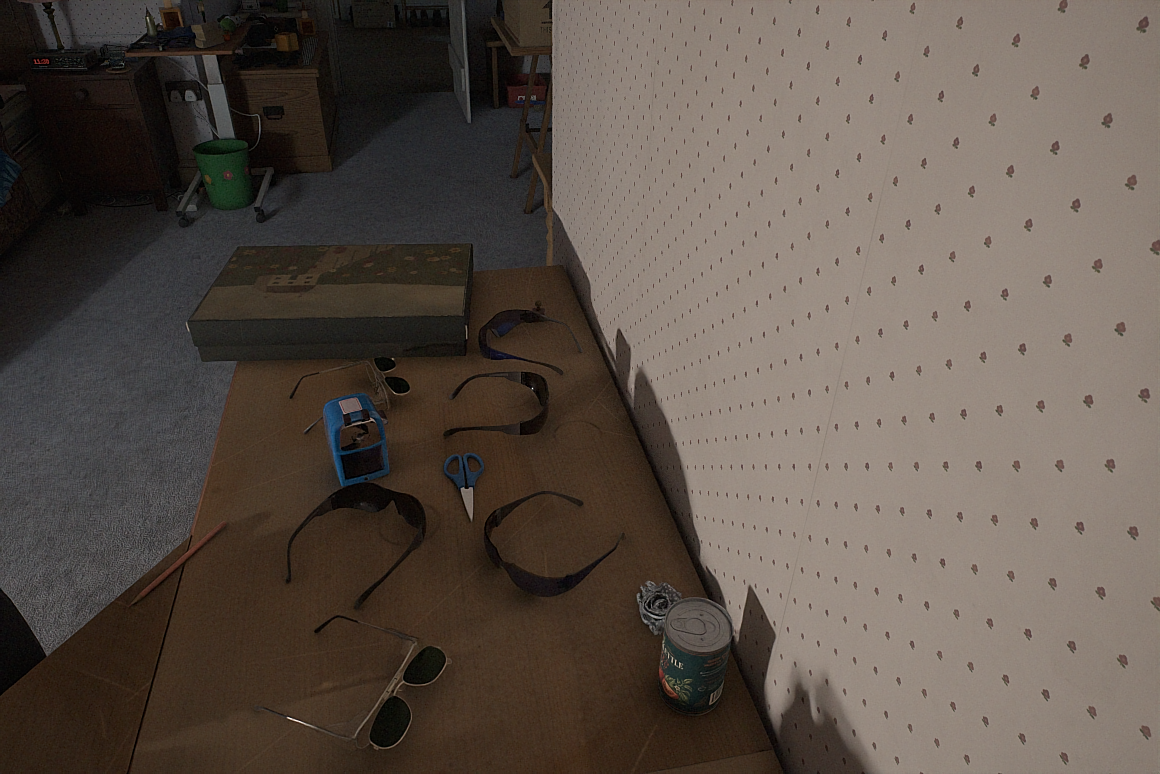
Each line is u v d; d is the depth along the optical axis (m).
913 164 0.498
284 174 4.244
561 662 0.873
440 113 5.249
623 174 1.180
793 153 0.652
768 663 0.811
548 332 1.465
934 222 0.483
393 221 3.739
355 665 0.866
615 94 1.181
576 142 1.488
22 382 2.591
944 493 0.499
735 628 0.897
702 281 0.893
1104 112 0.358
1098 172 0.364
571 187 1.577
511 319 1.459
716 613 0.807
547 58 5.681
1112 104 0.354
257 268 1.483
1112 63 0.352
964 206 0.455
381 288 1.424
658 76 0.975
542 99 5.379
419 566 0.986
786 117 0.658
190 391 2.563
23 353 2.736
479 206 3.910
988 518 0.461
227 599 0.939
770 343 0.731
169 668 0.859
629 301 1.218
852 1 0.546
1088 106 0.366
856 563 0.616
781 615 0.767
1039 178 0.399
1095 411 0.379
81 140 3.563
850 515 0.618
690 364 0.962
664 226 1.010
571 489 1.108
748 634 0.859
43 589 1.880
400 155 4.531
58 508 2.107
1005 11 0.410
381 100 5.492
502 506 1.022
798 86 0.633
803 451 0.686
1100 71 0.358
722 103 0.787
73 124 3.522
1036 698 0.437
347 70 6.201
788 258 0.679
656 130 1.004
